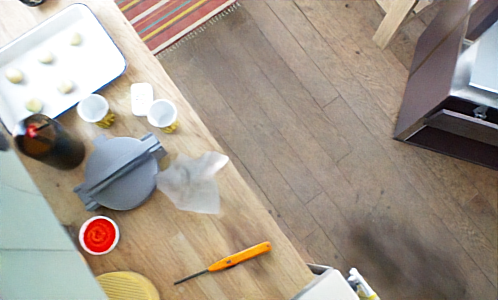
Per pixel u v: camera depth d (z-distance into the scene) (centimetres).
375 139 219.1
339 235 209.2
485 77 169.9
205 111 220.6
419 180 215.1
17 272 45.6
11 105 124.9
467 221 211.4
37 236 56.2
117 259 116.9
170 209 119.8
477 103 151.9
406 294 204.1
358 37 230.1
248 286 116.0
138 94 124.4
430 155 217.8
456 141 208.3
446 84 159.1
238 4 232.6
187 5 231.5
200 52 227.0
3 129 123.6
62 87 122.7
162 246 117.8
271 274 116.7
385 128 220.2
